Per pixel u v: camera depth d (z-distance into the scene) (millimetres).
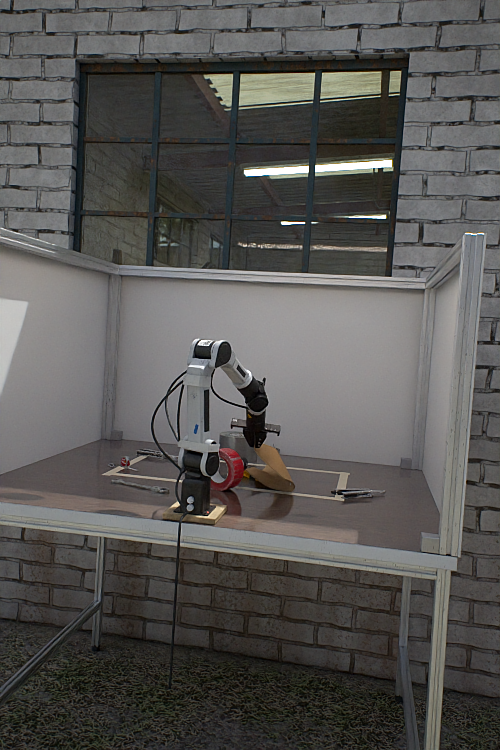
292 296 2508
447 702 2480
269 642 2689
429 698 1471
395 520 1698
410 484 2150
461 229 2476
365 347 2464
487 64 2436
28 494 1730
